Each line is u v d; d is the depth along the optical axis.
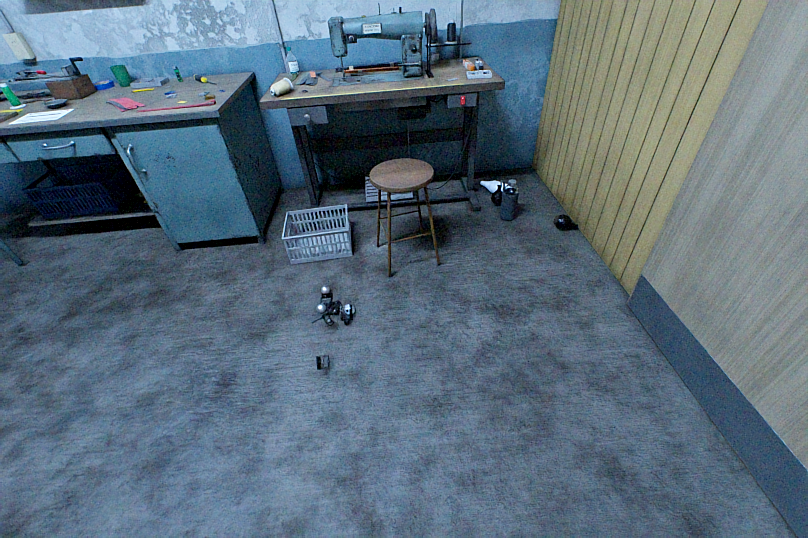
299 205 2.522
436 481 1.173
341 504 1.140
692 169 1.235
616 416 1.297
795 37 0.895
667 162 1.413
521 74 2.336
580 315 1.651
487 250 2.036
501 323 1.642
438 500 1.133
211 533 1.102
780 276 0.983
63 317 1.832
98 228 2.448
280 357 1.572
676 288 1.356
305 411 1.379
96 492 1.207
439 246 2.088
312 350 1.591
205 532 1.105
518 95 2.417
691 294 1.289
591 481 1.148
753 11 1.040
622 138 1.668
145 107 1.769
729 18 1.113
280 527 1.103
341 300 1.809
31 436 1.368
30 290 2.005
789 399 0.989
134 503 1.176
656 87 1.434
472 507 1.114
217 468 1.243
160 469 1.251
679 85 1.322
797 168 0.917
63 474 1.257
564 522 1.072
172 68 2.172
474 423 1.308
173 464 1.261
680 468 1.161
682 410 1.300
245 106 2.102
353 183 2.717
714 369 1.220
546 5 2.110
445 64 2.146
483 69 2.012
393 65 2.160
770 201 0.990
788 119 0.927
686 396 1.338
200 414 1.395
